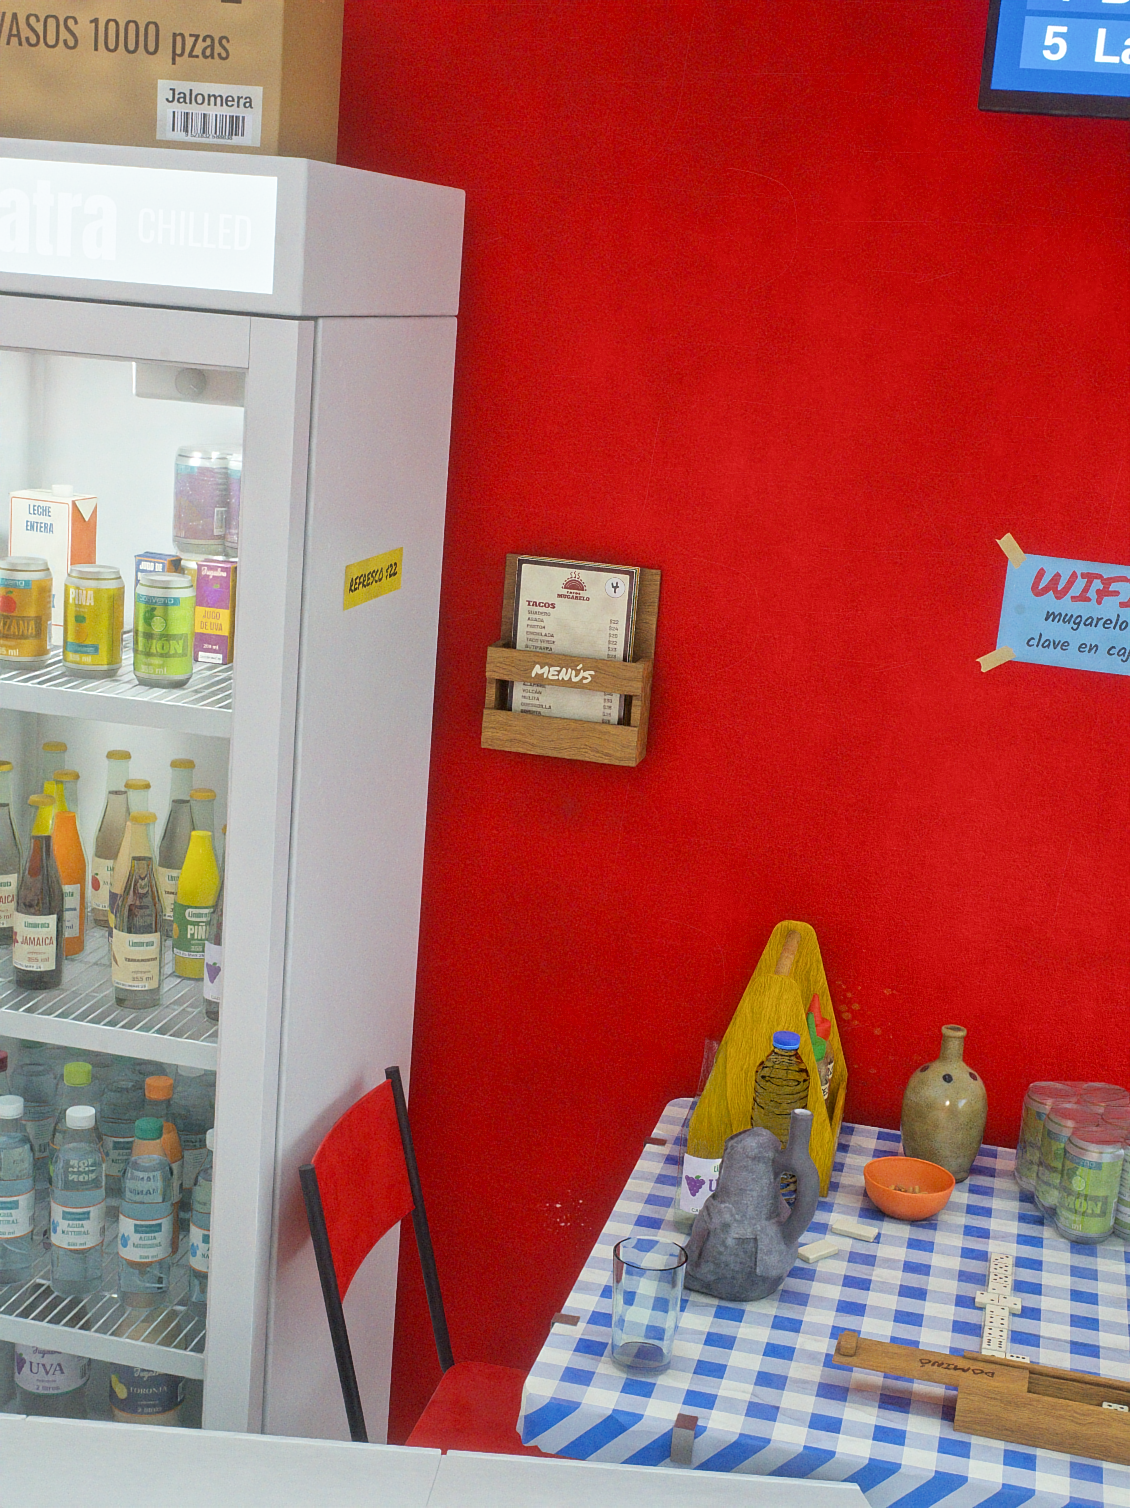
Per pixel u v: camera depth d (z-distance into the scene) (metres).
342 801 2.373
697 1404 1.993
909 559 2.558
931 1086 2.510
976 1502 1.897
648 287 2.566
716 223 2.531
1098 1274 2.328
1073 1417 1.948
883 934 2.660
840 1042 2.665
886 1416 1.998
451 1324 2.915
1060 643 2.534
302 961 2.308
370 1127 2.486
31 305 2.117
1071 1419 1.949
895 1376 2.073
